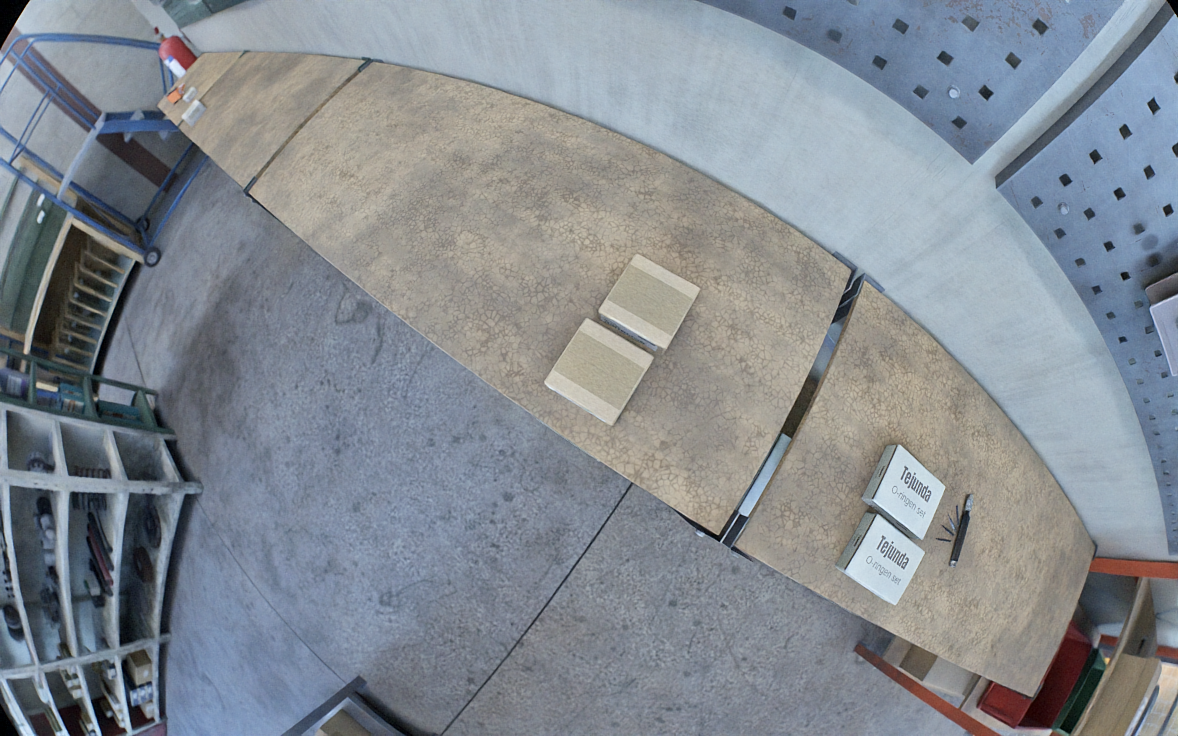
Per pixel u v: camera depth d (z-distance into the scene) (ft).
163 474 3.279
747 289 1.309
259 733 2.820
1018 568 1.020
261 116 1.688
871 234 1.138
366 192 1.449
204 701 2.823
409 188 1.439
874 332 1.270
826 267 1.324
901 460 1.094
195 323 4.186
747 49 0.820
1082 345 0.630
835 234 1.268
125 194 3.795
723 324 1.286
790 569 1.118
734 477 1.187
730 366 1.257
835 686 3.071
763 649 3.246
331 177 1.486
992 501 1.107
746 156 1.224
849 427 1.205
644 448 1.214
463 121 1.509
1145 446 0.437
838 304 1.295
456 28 1.253
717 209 1.376
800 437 1.205
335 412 3.841
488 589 3.460
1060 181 0.389
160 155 4.275
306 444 3.775
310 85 1.703
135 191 4.061
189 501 3.617
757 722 3.039
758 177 1.281
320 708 2.357
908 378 1.231
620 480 3.654
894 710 2.881
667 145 1.414
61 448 1.359
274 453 3.757
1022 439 1.150
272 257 4.312
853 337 1.268
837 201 1.127
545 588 3.459
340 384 3.903
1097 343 0.560
